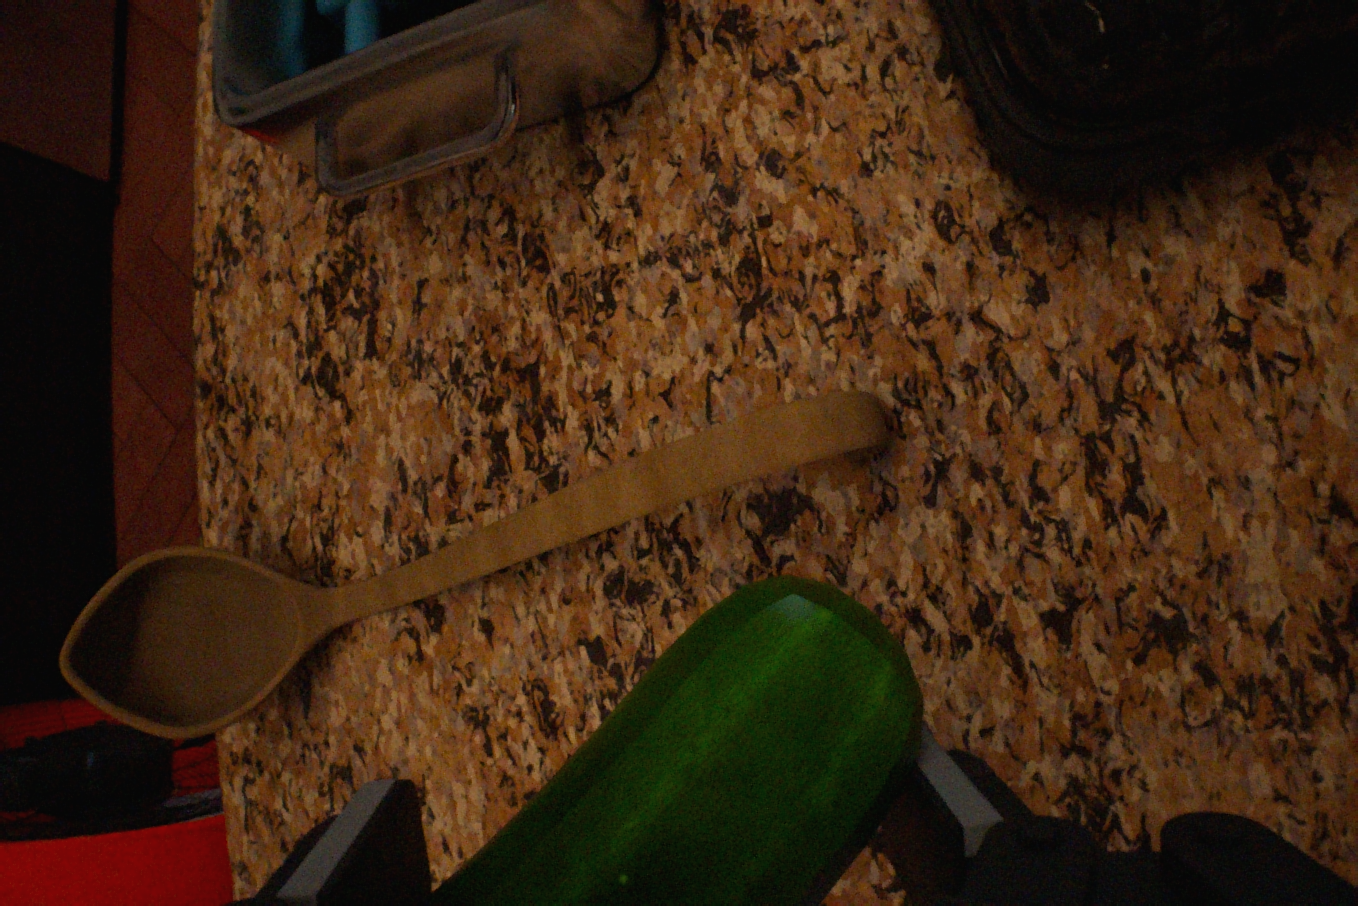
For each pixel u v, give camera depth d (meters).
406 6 0.353
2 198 1.485
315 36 0.355
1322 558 0.241
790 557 0.295
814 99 0.306
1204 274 0.259
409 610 0.343
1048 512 0.269
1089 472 0.266
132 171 1.759
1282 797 0.239
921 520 0.282
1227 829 0.081
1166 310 0.262
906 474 0.285
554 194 0.337
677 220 0.319
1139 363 0.264
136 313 1.711
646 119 0.326
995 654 0.271
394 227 0.361
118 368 1.716
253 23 0.318
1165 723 0.252
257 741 0.364
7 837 0.769
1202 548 0.253
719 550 0.303
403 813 0.122
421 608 0.341
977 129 0.286
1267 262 0.253
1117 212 0.269
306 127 0.310
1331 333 0.245
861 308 0.294
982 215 0.283
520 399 0.334
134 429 1.683
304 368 0.371
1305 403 0.246
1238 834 0.080
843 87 0.302
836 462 0.293
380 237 0.363
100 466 1.704
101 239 1.771
